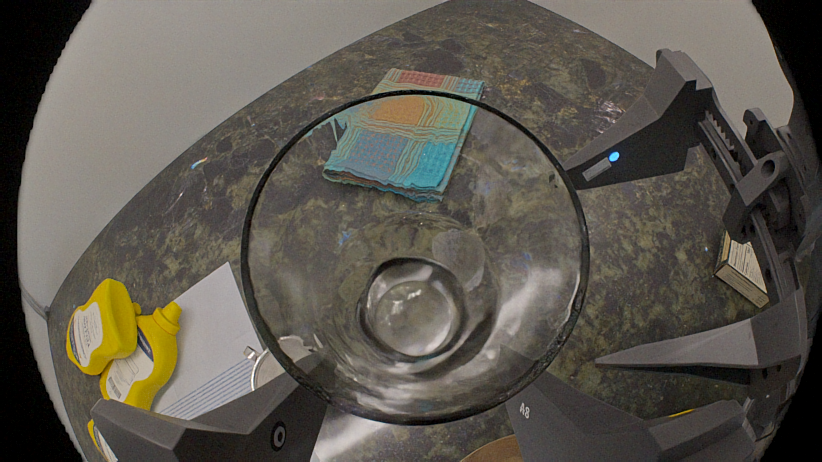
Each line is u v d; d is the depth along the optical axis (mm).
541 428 84
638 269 372
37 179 301
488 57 578
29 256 332
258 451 65
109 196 482
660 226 394
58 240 413
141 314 409
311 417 95
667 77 116
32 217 317
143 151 492
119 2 267
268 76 582
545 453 80
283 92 593
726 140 116
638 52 553
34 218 325
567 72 545
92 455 281
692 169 429
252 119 568
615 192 424
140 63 385
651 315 344
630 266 375
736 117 435
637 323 343
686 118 122
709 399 283
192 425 51
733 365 73
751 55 316
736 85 395
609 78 533
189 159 545
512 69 556
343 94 565
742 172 116
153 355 329
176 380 360
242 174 506
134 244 472
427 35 631
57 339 396
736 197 98
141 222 492
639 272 370
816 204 62
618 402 307
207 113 545
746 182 91
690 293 348
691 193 411
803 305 52
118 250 472
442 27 643
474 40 609
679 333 328
